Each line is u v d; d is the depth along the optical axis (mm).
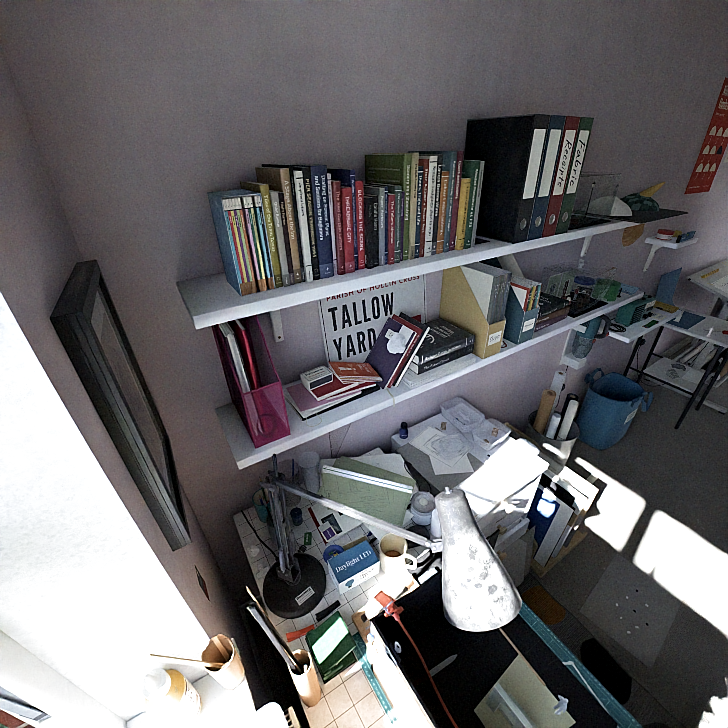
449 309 1304
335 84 832
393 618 733
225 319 694
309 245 766
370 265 871
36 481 374
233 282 766
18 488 367
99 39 596
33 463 365
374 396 1073
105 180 690
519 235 1051
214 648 670
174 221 786
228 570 1389
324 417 997
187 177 762
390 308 1208
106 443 462
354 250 841
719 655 1357
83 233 708
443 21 894
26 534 392
